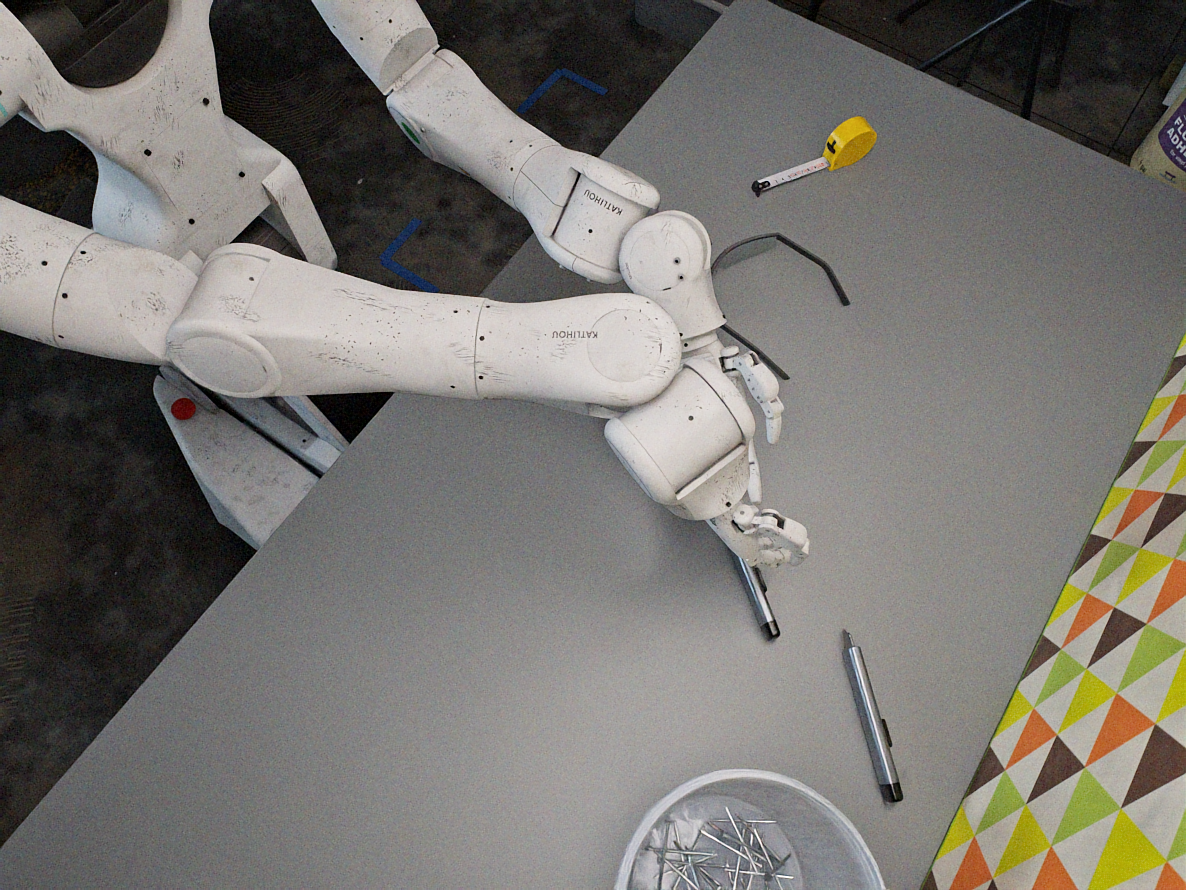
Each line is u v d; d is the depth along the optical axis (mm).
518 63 2267
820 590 877
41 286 581
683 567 888
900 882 770
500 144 824
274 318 594
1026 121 1123
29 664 1653
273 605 876
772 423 766
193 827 793
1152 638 647
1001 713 827
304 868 779
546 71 2255
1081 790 613
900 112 1131
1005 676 841
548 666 849
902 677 842
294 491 1388
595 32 2310
